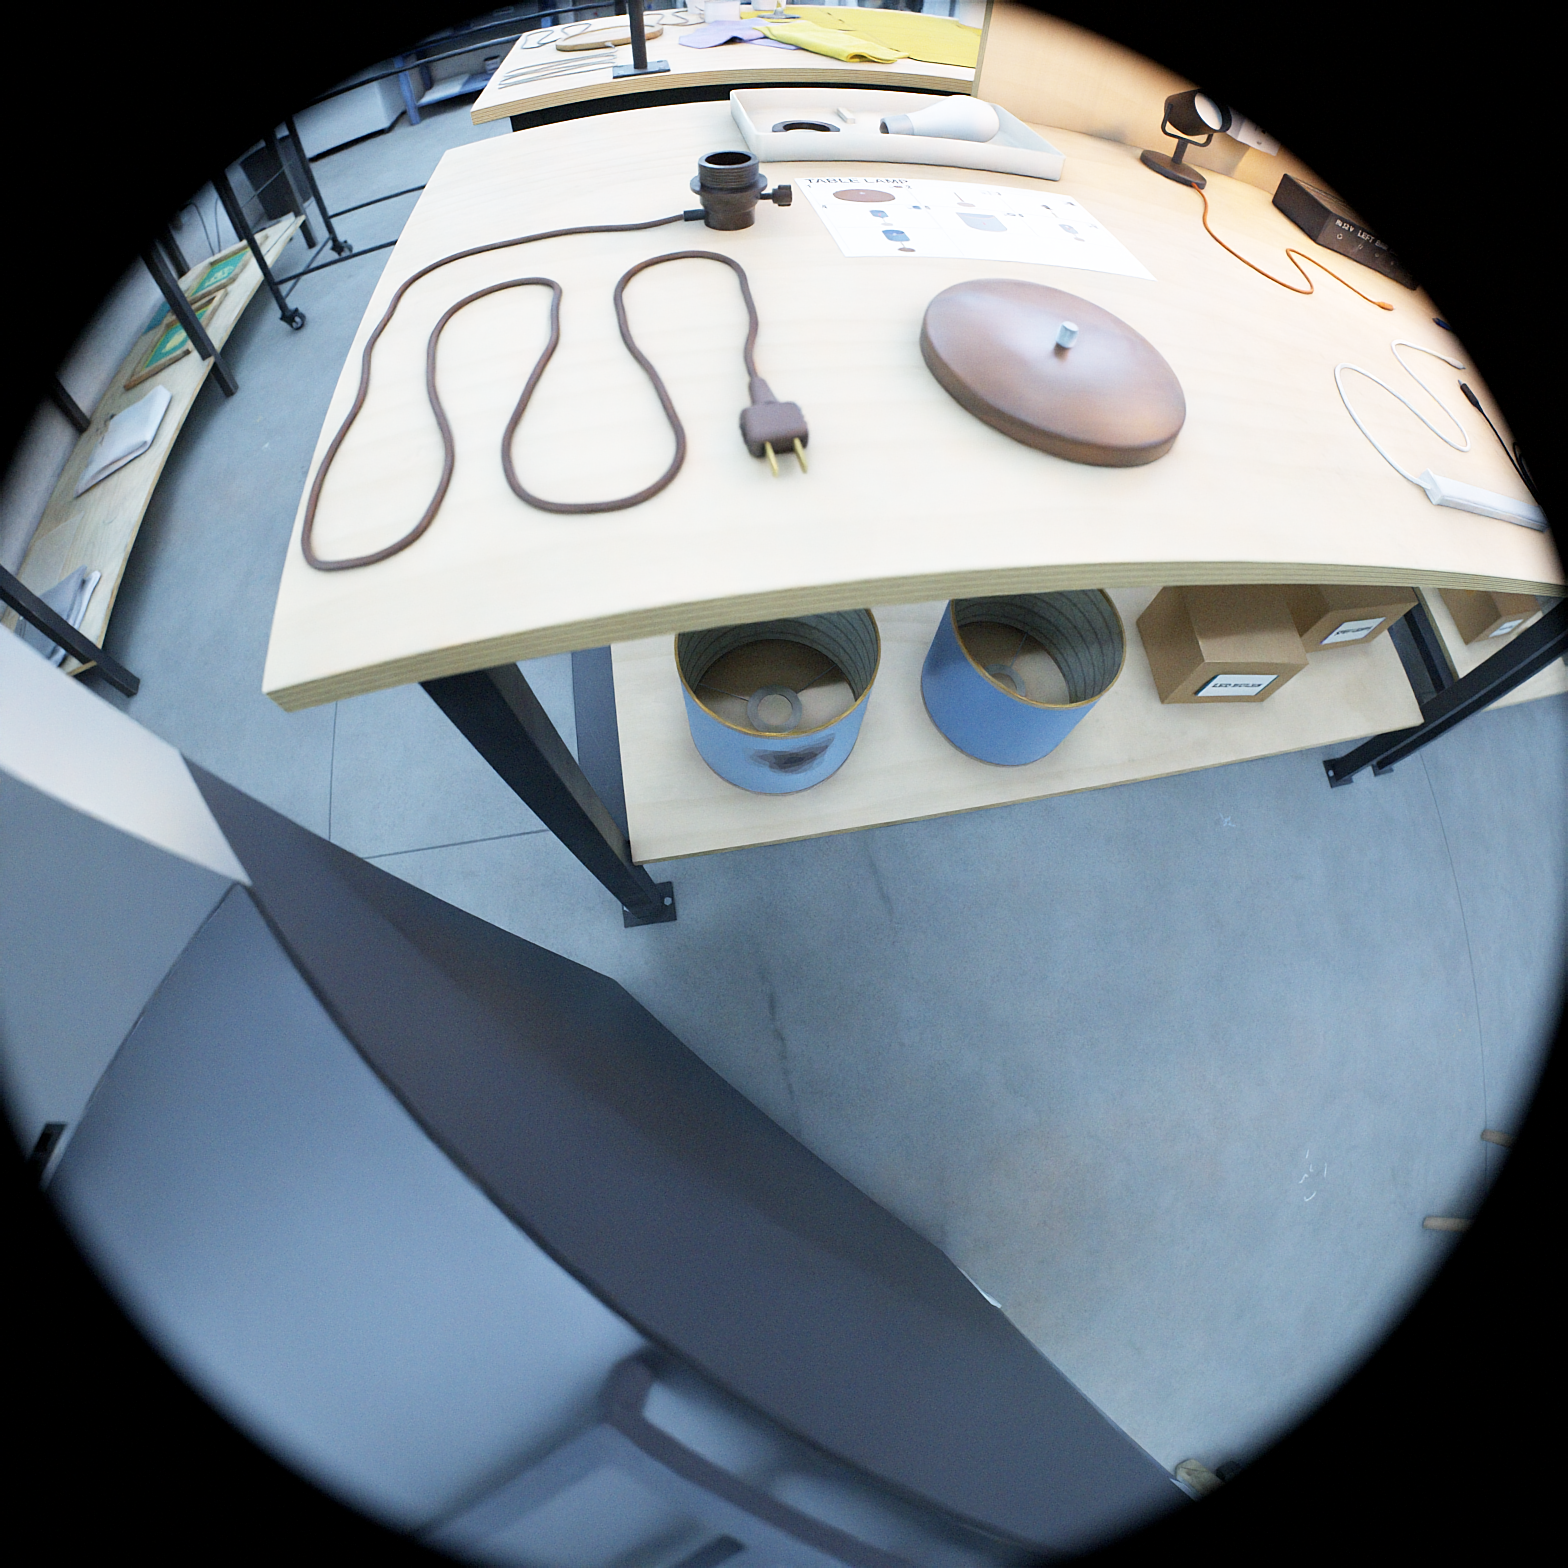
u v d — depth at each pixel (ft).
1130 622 3.034
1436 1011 3.320
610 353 1.064
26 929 0.357
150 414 4.123
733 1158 1.580
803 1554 0.308
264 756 3.847
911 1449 0.539
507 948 1.701
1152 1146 3.187
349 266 5.821
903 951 3.543
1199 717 2.888
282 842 0.816
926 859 3.691
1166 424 0.961
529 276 1.167
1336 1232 2.896
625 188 1.310
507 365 1.063
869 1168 3.199
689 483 0.961
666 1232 0.775
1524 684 3.079
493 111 1.738
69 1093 0.466
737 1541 0.327
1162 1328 2.813
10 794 0.302
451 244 1.246
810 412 1.011
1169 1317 2.834
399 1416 0.427
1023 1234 3.064
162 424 4.252
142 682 4.041
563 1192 0.658
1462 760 3.937
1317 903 3.596
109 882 0.435
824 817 2.729
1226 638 2.554
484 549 0.927
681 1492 0.330
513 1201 0.549
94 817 0.392
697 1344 0.528
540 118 1.911
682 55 1.882
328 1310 0.461
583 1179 0.738
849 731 2.455
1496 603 2.764
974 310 1.021
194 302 5.053
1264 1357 2.651
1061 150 1.533
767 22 2.187
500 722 1.390
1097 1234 3.042
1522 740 4.029
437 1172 0.517
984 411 0.989
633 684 2.897
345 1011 0.599
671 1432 0.443
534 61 1.996
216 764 3.829
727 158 1.103
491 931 1.712
